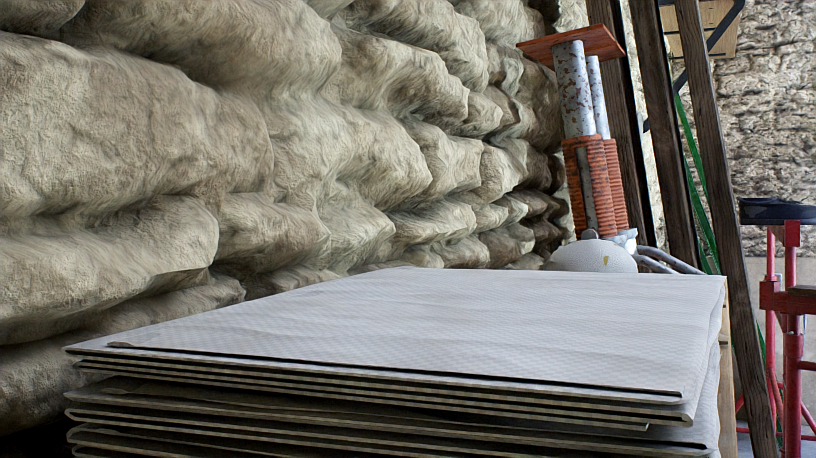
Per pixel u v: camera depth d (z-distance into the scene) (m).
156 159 0.406
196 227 0.424
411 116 0.814
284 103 0.571
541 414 0.235
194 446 0.289
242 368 0.278
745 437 4.103
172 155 0.417
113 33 0.411
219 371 0.278
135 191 0.400
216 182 0.462
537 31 1.283
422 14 0.765
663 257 1.189
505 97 1.068
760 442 1.229
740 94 4.316
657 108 1.261
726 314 0.682
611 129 1.293
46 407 0.332
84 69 0.355
